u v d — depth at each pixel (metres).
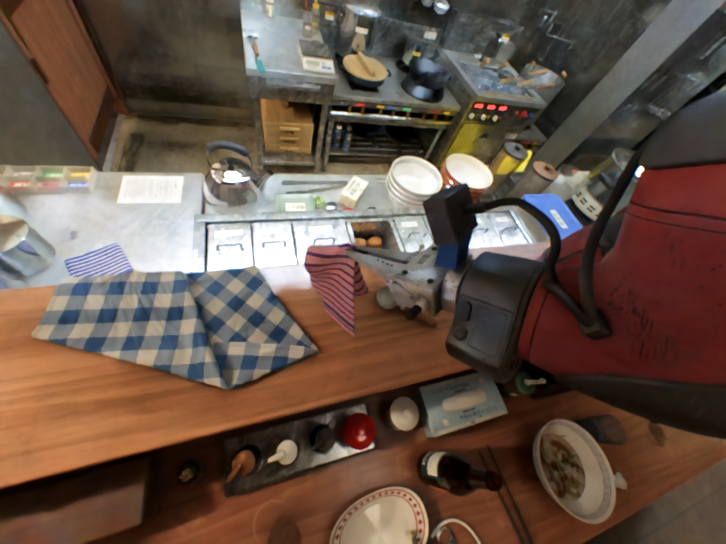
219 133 2.316
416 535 0.602
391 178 1.055
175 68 2.044
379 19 1.863
